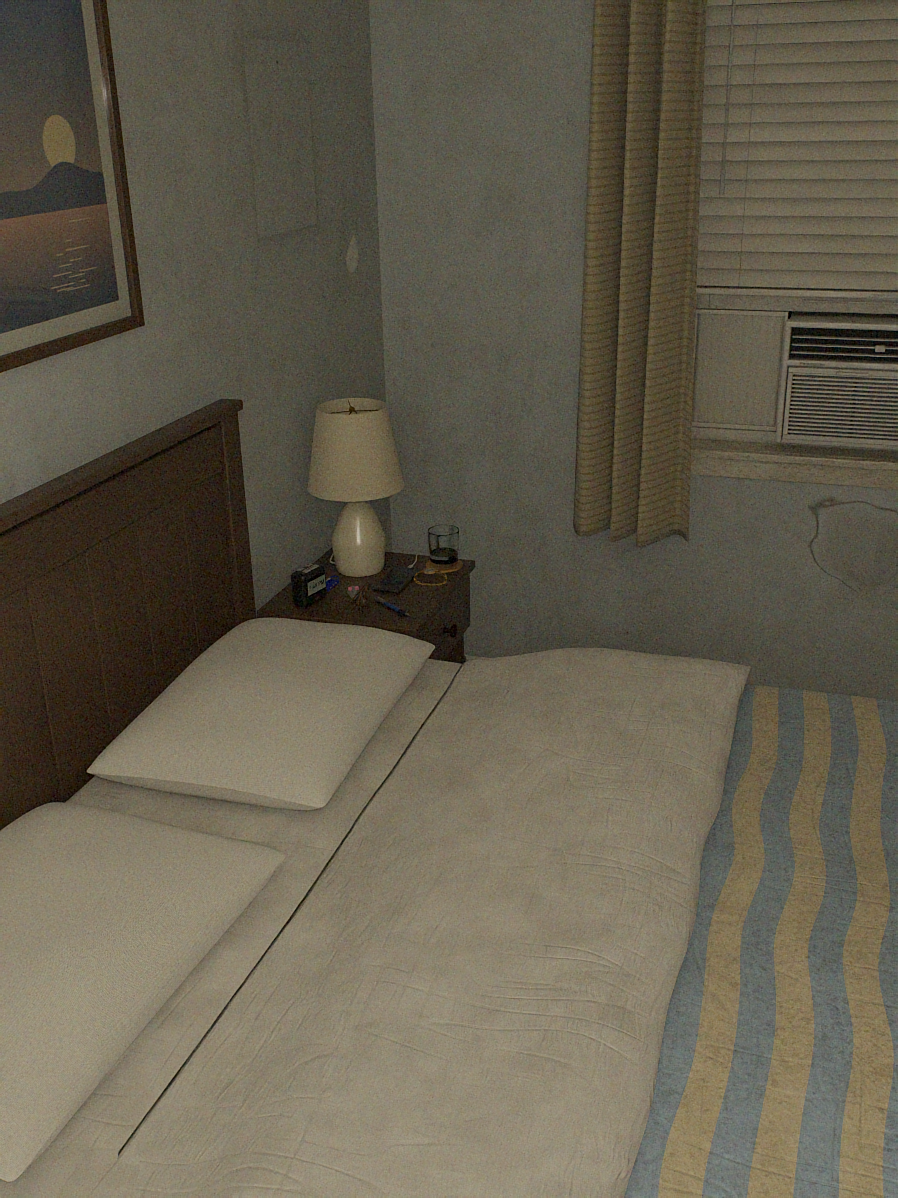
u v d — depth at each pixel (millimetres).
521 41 3031
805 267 3052
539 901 1671
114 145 2098
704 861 1810
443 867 1745
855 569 3265
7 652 1911
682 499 3249
